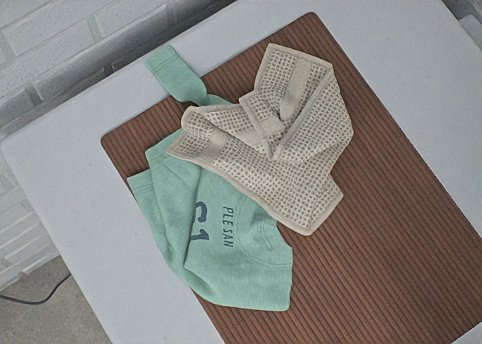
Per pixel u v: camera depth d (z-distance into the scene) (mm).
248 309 975
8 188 1370
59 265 1848
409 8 1097
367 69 1071
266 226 1000
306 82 1057
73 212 1011
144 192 1008
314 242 999
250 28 1085
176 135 1033
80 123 1044
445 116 1053
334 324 971
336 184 1021
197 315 976
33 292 1829
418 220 1009
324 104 1036
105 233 1003
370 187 1020
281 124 1021
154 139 1035
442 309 978
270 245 996
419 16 1094
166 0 1125
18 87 1099
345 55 1071
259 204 1010
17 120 1172
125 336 968
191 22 1231
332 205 1004
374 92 1061
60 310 1819
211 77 1060
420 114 1053
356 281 986
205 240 969
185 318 975
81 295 1829
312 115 1030
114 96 1055
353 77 1063
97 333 1805
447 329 971
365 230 1004
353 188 1020
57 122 1044
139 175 1012
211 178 998
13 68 1040
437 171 1032
